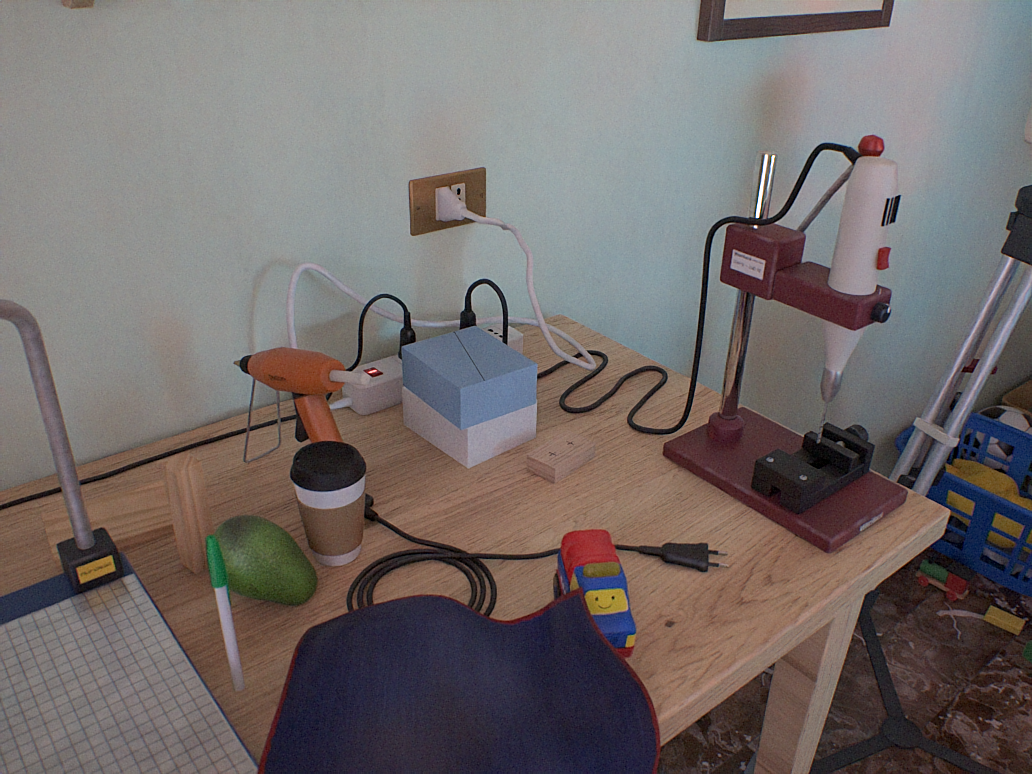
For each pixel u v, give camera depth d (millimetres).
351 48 977
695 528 876
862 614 1424
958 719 1797
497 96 1126
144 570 800
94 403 948
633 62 1251
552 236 1283
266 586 732
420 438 1011
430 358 967
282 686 686
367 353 1155
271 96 941
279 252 1019
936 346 2320
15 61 779
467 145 1127
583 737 648
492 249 1221
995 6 1838
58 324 892
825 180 1678
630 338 1488
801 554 844
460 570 813
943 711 1815
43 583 725
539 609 770
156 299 948
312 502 766
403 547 840
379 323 1148
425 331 1202
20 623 681
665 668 713
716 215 1507
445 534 859
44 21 781
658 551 829
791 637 767
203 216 945
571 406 1084
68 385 923
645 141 1328
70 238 868
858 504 887
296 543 763
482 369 947
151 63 852
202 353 1006
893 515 902
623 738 649
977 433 2505
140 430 994
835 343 833
